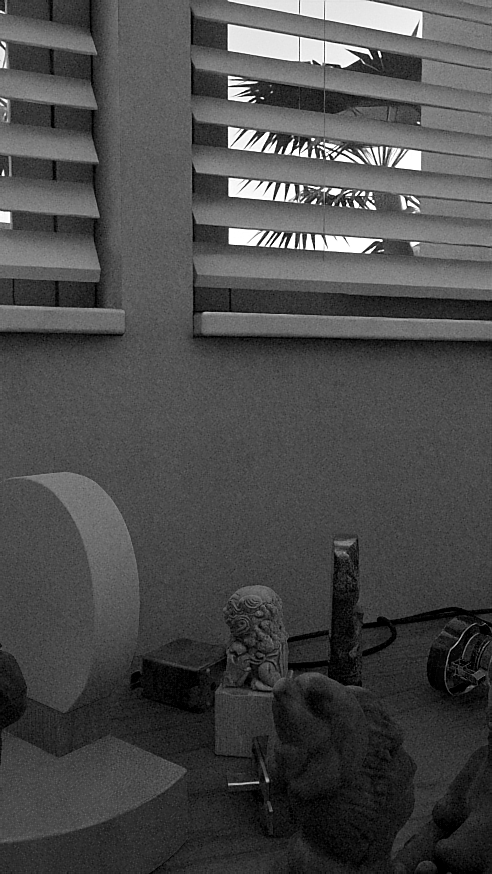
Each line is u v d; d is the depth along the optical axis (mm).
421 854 249
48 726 363
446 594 750
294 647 605
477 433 752
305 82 694
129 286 617
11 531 380
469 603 761
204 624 659
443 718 476
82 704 364
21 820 307
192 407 643
